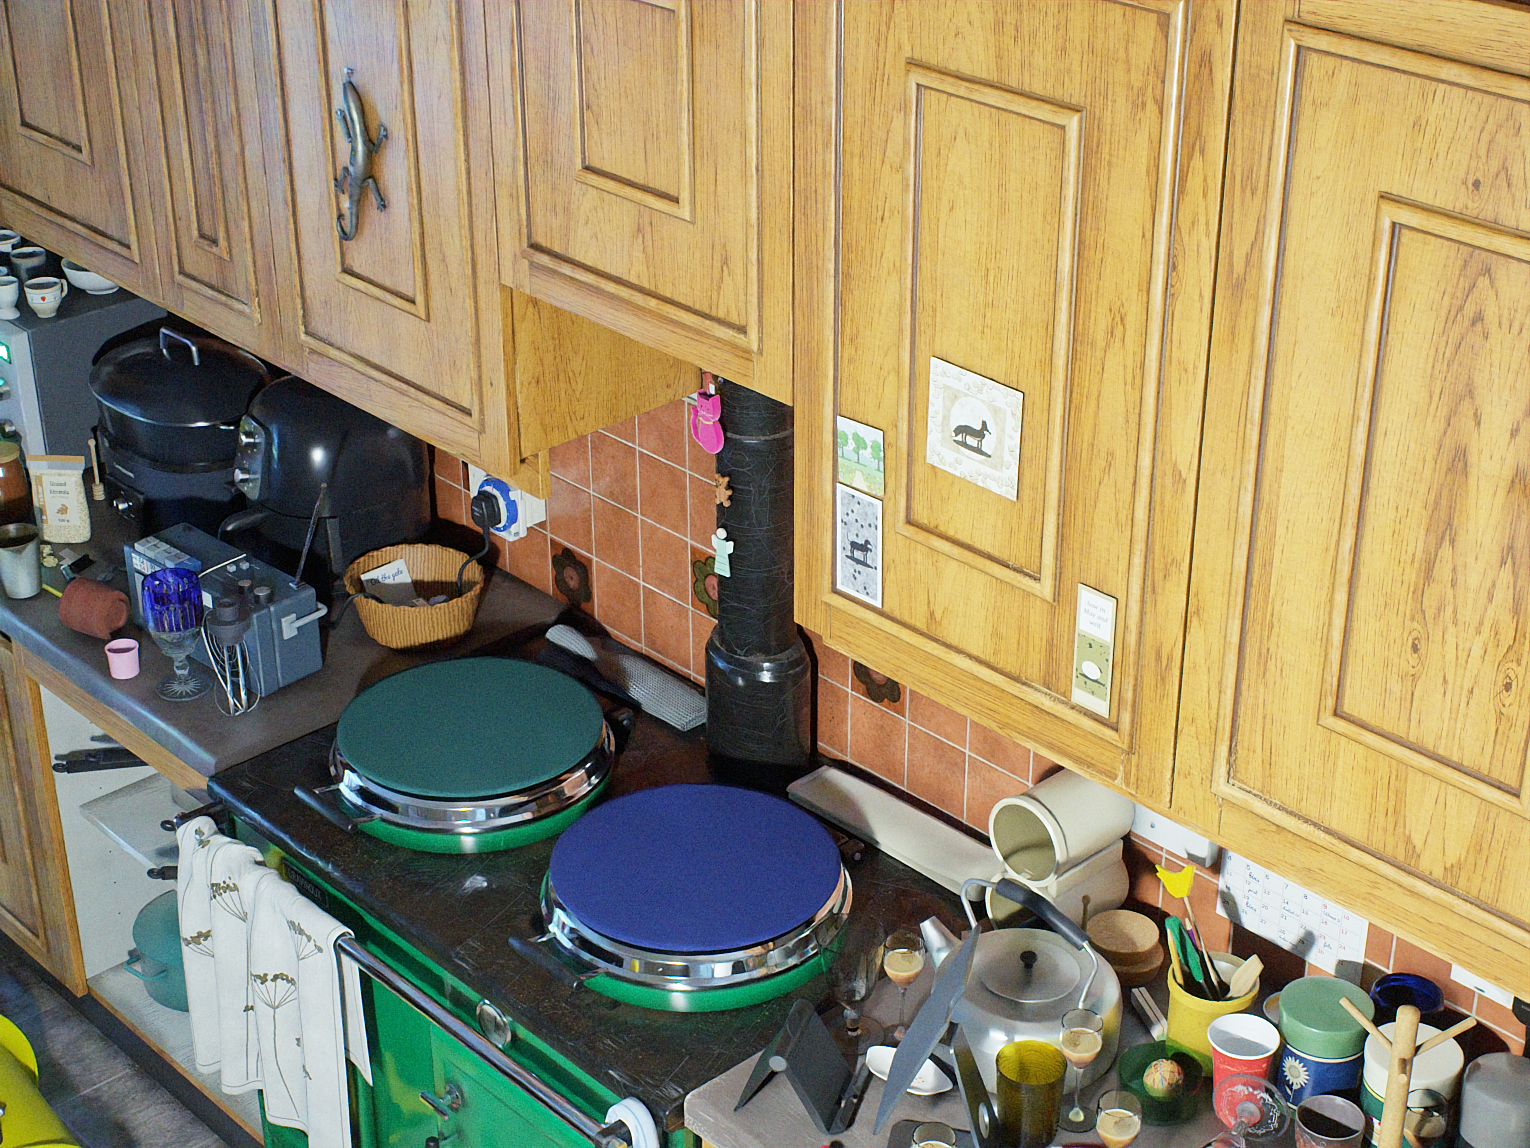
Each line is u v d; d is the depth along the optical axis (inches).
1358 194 86.11
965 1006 114.05
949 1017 103.41
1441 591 89.02
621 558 149.99
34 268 172.36
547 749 135.48
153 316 172.44
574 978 119.23
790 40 104.58
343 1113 134.79
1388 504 89.49
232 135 140.35
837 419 110.09
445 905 128.97
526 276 124.25
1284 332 90.43
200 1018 141.58
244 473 154.18
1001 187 98.44
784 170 107.50
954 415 104.46
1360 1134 107.90
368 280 135.19
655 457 144.24
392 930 128.91
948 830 132.60
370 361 137.93
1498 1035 111.45
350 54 129.48
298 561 154.87
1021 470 102.81
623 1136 114.81
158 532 152.83
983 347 102.11
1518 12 79.33
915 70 99.40
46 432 169.85
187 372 161.28
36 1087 159.82
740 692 136.61
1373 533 90.42
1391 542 89.95
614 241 118.08
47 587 158.29
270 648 145.19
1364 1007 111.10
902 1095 105.18
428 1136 135.97
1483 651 88.51
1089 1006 113.73
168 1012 168.93
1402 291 86.07
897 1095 105.36
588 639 152.09
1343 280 87.75
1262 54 87.11
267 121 137.66
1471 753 90.39
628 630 151.95
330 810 132.19
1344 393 89.33
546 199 120.98
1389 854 94.85
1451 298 84.70
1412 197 84.53
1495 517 86.28
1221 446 94.35
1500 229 82.35
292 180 137.63
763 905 122.58
